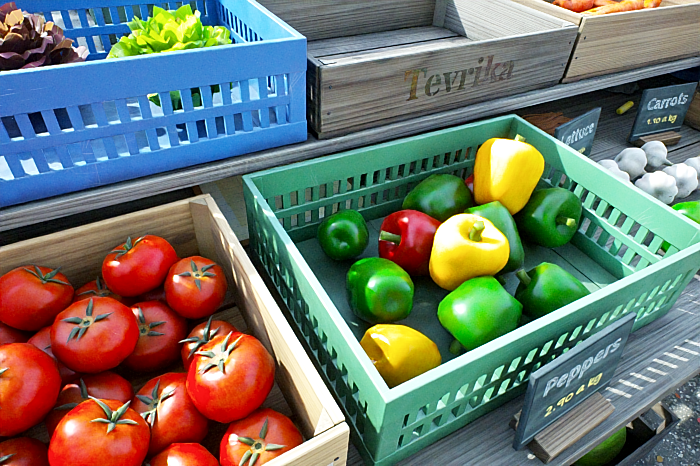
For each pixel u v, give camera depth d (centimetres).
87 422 31.8
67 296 42.7
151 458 36.5
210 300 42.7
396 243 53.0
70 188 44.2
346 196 59.4
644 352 50.8
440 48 56.4
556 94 72.2
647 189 67.2
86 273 47.4
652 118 84.5
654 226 52.4
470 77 61.7
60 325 36.6
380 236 52.7
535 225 56.6
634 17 71.7
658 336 52.6
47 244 43.5
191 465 32.9
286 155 53.7
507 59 63.3
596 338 38.5
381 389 32.1
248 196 50.5
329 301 37.9
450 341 49.6
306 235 60.1
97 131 42.5
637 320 50.2
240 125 56.0
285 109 55.8
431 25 89.7
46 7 58.8
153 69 41.7
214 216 47.1
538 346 39.4
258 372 35.7
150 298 45.8
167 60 41.8
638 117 83.0
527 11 72.7
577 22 68.0
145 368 41.9
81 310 37.5
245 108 48.4
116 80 40.7
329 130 54.9
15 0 56.9
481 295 43.8
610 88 105.9
